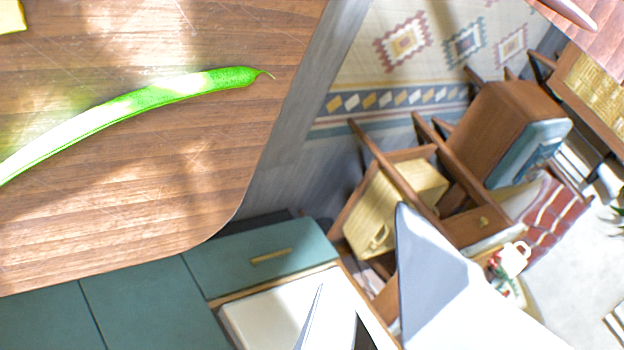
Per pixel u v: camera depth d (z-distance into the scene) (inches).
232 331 58.47
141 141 9.17
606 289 90.76
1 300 49.83
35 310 50.76
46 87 7.24
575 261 95.93
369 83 65.73
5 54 6.44
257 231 69.58
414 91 72.83
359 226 73.55
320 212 85.04
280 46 9.28
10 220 8.70
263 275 64.90
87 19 6.82
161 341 53.96
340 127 69.62
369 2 54.94
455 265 4.28
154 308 56.44
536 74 91.79
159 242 11.75
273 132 63.08
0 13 5.71
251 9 8.30
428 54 67.86
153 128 9.10
